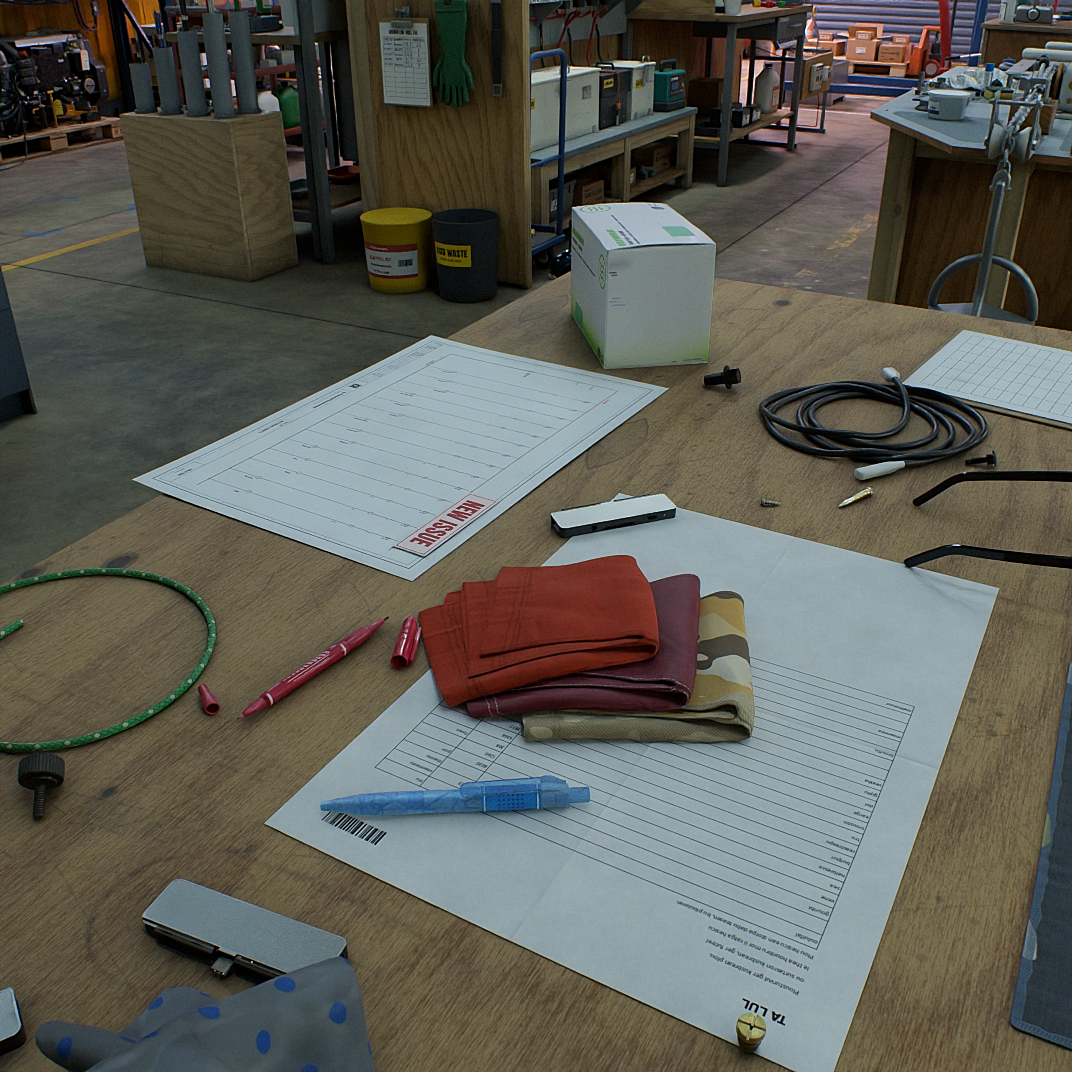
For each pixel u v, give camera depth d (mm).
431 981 454
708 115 6436
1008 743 586
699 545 779
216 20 3779
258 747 587
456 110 3851
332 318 3772
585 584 698
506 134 3798
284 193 4233
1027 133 2136
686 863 511
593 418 983
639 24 5854
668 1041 428
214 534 798
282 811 543
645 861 513
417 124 3956
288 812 542
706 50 6722
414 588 731
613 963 461
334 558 766
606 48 5572
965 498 844
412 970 459
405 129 3991
